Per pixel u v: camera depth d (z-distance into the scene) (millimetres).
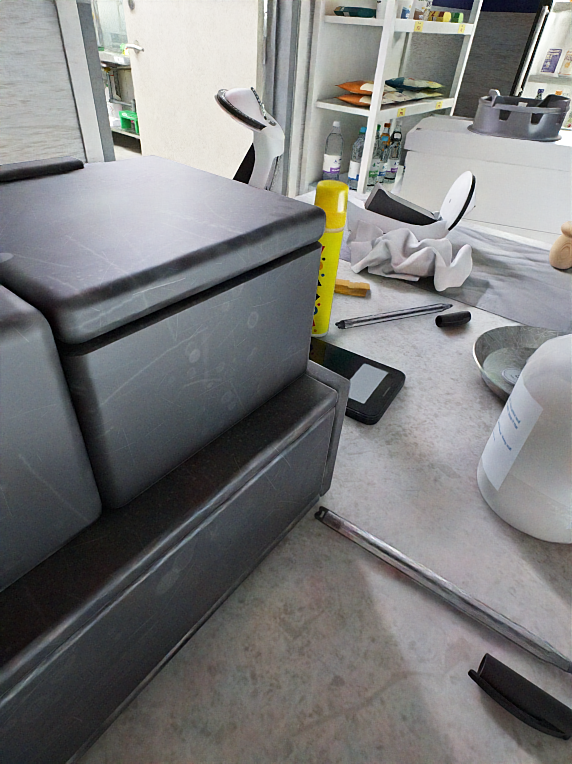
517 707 205
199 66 2046
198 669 212
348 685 211
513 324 484
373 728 199
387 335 453
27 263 129
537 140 1633
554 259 599
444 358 426
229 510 188
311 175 2197
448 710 206
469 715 205
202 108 2138
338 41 1951
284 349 207
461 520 285
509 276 579
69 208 166
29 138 1229
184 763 187
